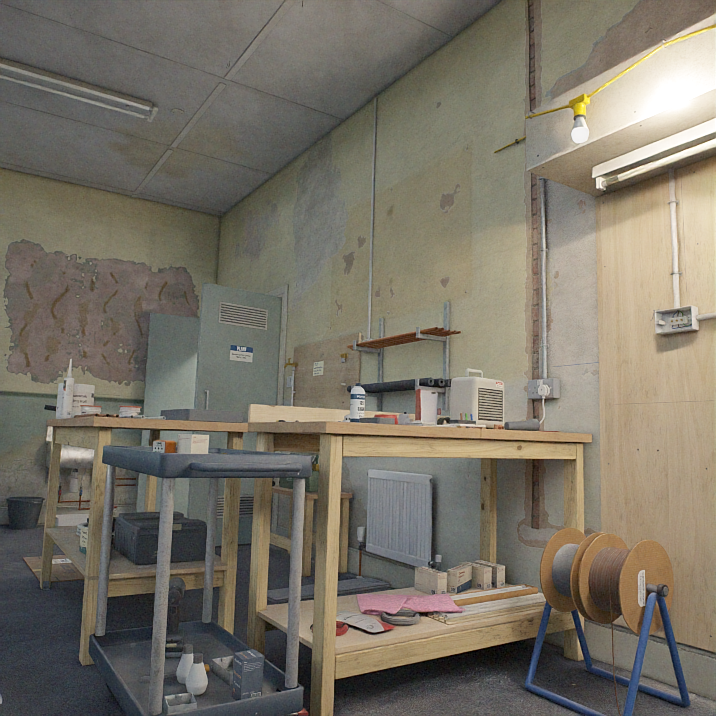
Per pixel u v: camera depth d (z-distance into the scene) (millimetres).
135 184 6010
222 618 2541
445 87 3691
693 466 2223
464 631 2150
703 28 1839
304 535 3879
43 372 5731
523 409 2949
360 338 4200
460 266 3426
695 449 2223
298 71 4069
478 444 2257
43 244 5828
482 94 3407
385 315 3988
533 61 3114
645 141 2188
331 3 3410
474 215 3370
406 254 3861
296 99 4412
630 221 2537
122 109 4455
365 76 4104
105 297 6094
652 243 2445
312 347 4731
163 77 4174
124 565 2477
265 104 4491
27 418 5623
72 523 5396
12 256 5674
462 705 2006
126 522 2681
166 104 4522
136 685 1725
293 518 1697
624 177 2302
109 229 6172
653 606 1940
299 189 5234
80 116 4720
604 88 2183
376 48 3801
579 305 2736
